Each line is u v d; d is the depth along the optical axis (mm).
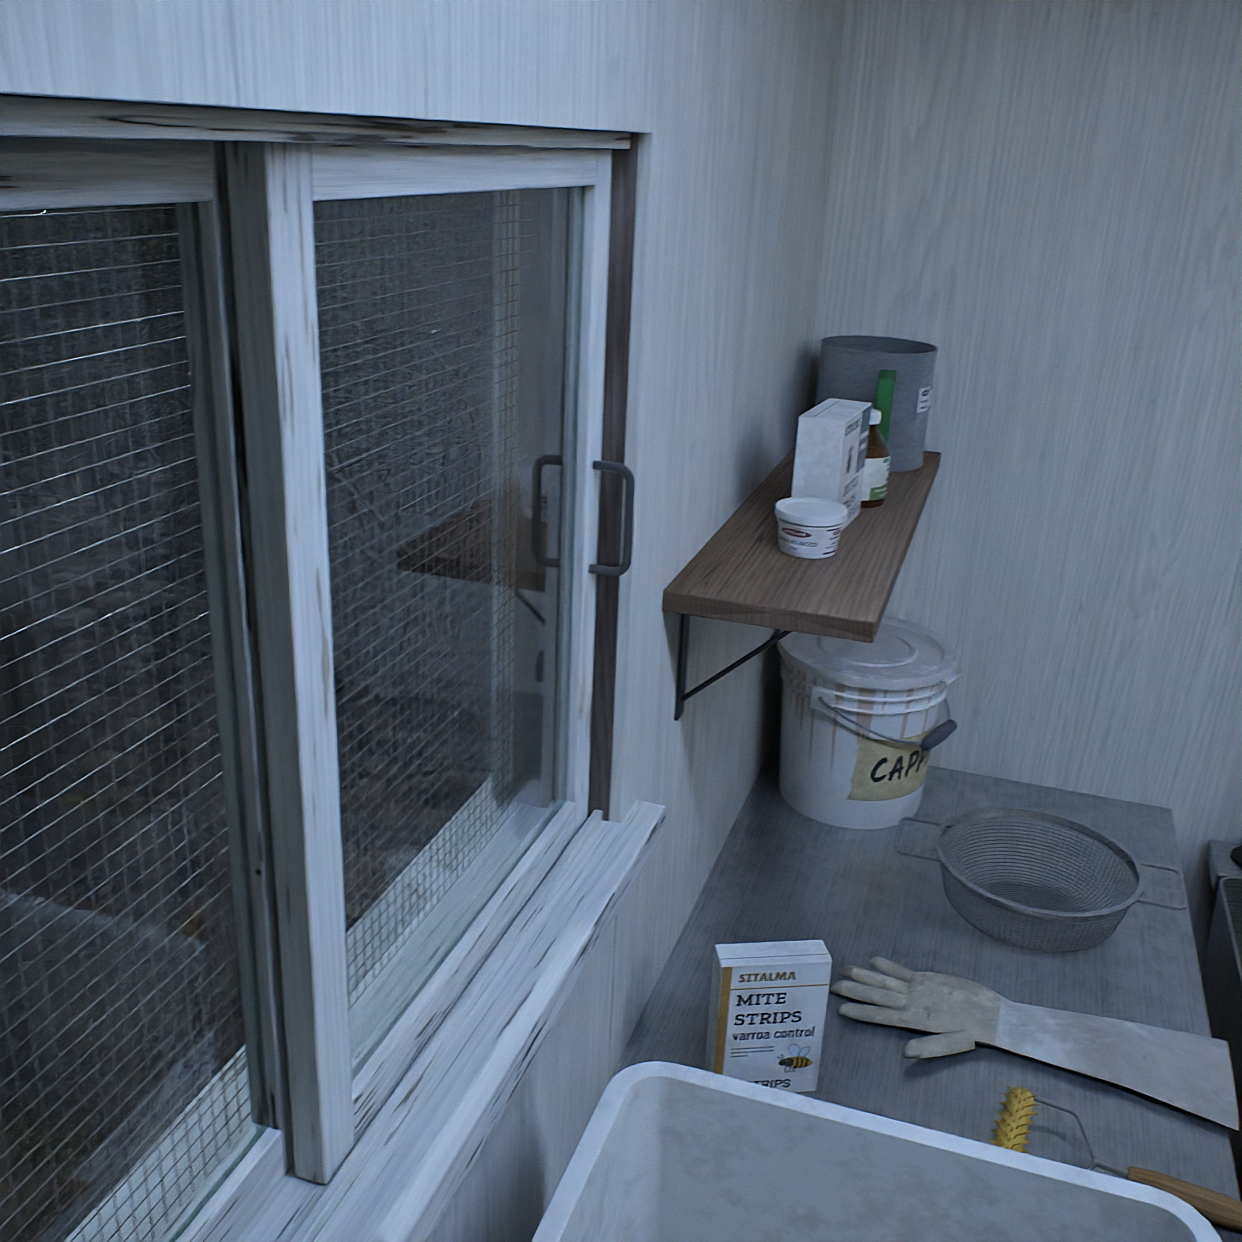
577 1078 1139
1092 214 1614
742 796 1785
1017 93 1594
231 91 454
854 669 1679
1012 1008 1368
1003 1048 1319
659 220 981
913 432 1627
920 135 1646
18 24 358
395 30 557
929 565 1834
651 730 1208
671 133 977
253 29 461
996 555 1799
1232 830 1825
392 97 564
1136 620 1768
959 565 1821
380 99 554
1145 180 1582
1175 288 1612
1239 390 1629
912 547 1833
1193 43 1517
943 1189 886
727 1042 1220
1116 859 1702
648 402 1028
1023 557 1788
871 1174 902
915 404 1613
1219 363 1625
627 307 985
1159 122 1556
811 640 1771
